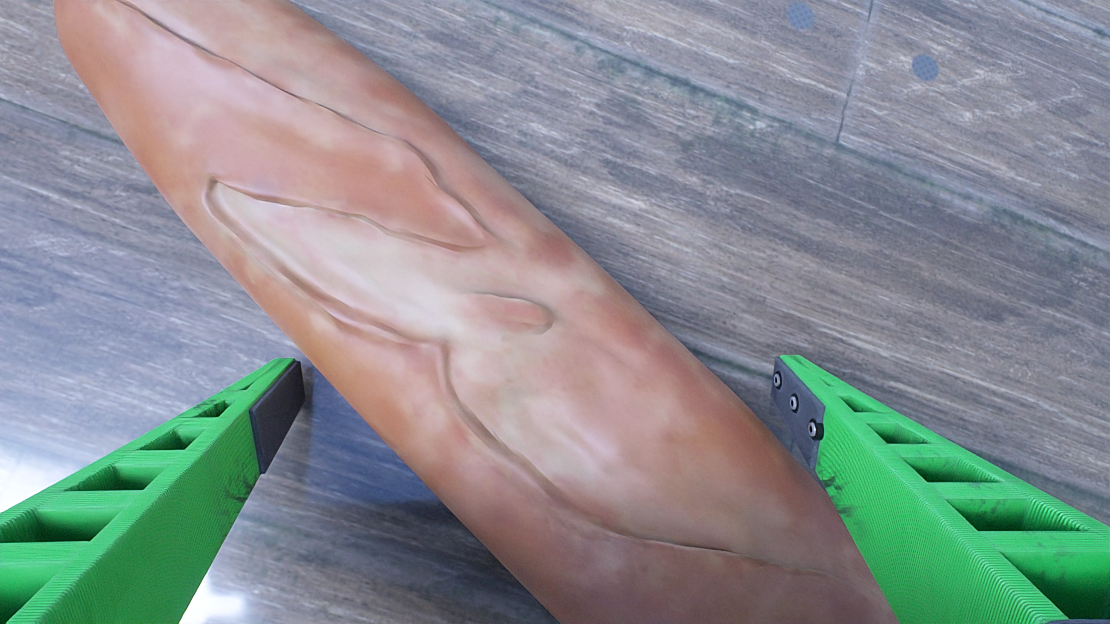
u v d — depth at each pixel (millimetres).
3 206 138
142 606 83
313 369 142
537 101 161
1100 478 168
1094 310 176
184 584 93
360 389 119
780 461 126
